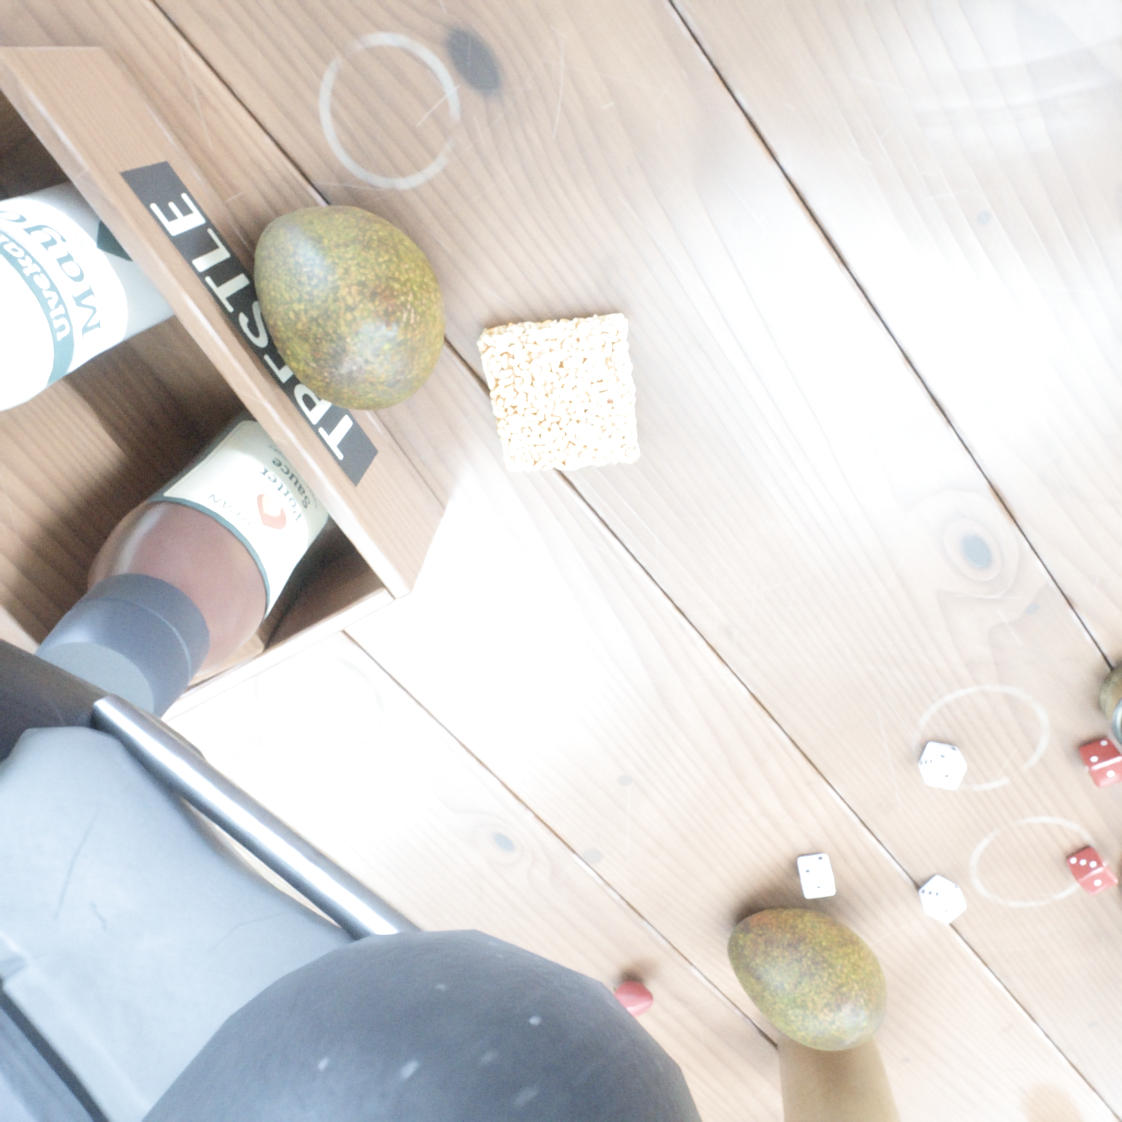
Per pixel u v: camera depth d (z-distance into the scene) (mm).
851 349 442
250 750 572
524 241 427
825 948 553
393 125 408
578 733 554
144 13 393
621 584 507
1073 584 493
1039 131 396
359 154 414
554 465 460
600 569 503
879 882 596
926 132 399
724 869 598
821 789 564
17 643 326
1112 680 513
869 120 398
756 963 569
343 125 409
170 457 437
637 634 521
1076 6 375
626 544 496
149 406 440
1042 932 609
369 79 400
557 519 491
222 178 421
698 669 529
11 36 399
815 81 392
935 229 416
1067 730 536
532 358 436
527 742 559
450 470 481
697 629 523
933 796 562
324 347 372
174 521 337
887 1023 657
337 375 380
